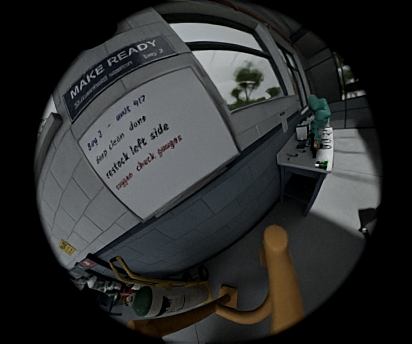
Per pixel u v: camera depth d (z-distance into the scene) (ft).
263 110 1.561
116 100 0.581
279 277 0.256
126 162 0.900
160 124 0.959
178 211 1.443
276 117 1.790
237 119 1.388
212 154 1.359
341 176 1.424
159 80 0.735
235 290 1.190
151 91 0.757
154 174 1.107
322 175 1.023
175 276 2.204
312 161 1.272
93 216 0.757
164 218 1.378
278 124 1.887
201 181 1.396
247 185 1.932
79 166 0.539
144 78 0.658
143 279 0.704
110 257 0.992
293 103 2.081
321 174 1.042
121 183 0.923
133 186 1.014
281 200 2.936
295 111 2.241
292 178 2.809
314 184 1.771
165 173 1.166
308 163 1.332
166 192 1.241
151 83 0.710
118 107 0.638
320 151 1.234
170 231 1.500
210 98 1.084
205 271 2.084
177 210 1.430
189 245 1.838
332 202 1.334
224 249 2.630
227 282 1.548
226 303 0.832
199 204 1.572
